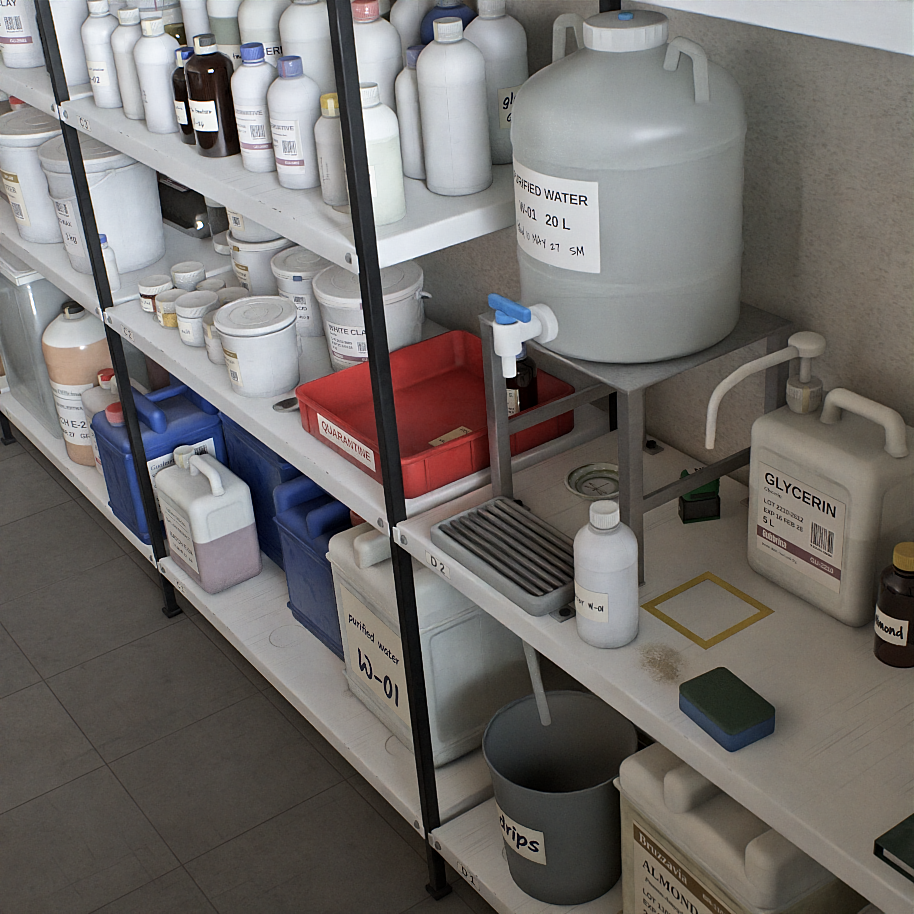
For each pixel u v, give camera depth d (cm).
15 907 237.5
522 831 203.2
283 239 260.3
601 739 214.8
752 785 146.9
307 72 215.0
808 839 141.8
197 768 264.3
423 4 210.9
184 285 270.7
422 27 204.7
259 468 281.5
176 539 289.2
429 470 201.0
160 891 238.2
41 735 276.0
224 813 253.4
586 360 171.9
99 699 284.5
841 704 156.8
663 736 157.8
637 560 165.4
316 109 195.8
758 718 151.0
